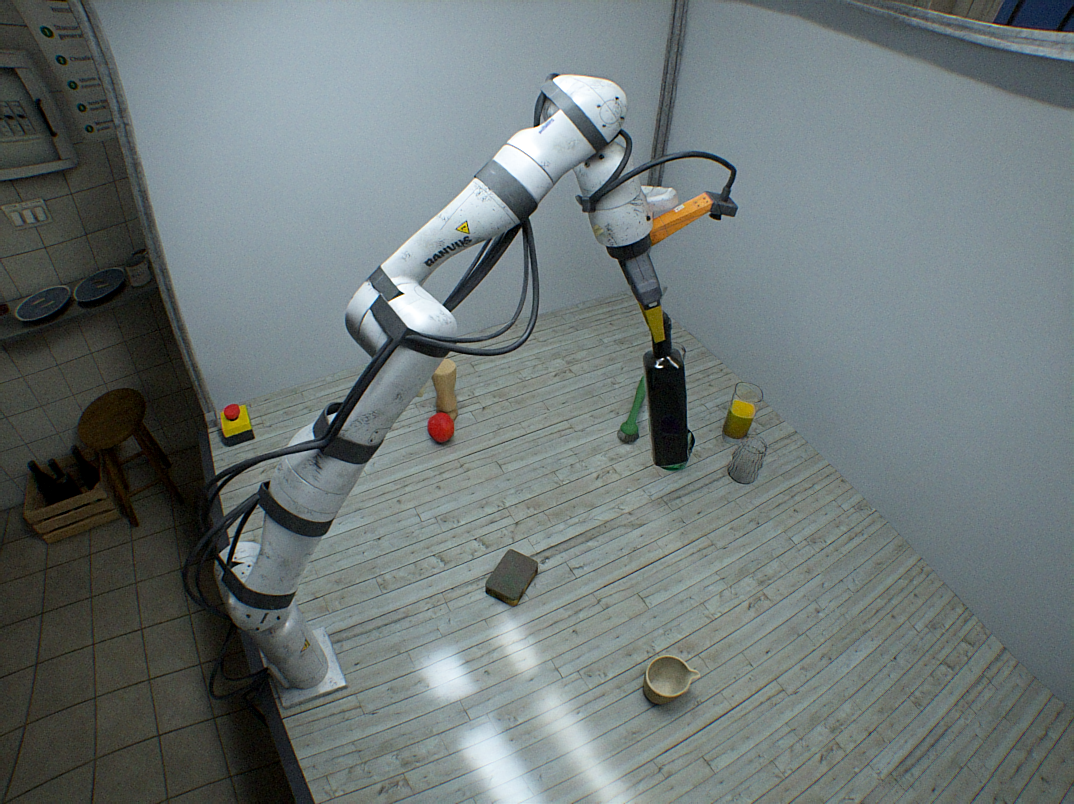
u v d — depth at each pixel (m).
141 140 0.924
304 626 0.843
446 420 1.339
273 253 1.239
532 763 0.872
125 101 0.856
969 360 0.979
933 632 1.048
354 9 0.987
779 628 1.072
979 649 1.010
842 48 0.987
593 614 1.087
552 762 0.875
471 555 1.166
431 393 1.494
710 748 0.897
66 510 1.840
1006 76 0.745
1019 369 0.882
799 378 1.414
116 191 1.568
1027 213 0.788
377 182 1.265
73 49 1.276
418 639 1.026
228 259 1.187
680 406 0.913
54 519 1.827
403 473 1.304
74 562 1.837
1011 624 0.989
